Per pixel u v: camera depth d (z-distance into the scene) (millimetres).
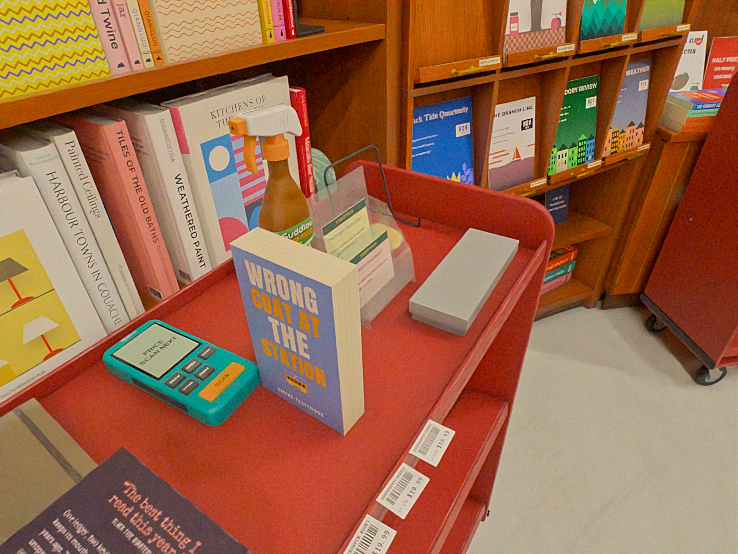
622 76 1314
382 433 448
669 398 1618
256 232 409
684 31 1286
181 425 460
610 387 1661
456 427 865
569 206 1920
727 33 1770
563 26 1129
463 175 1209
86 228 616
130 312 712
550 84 1233
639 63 1423
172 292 762
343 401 421
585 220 1829
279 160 585
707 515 1292
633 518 1289
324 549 364
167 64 627
